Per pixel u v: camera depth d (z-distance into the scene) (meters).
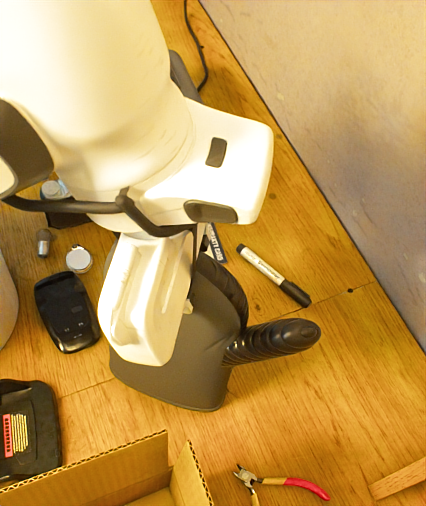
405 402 0.769
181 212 0.329
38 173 0.278
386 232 0.831
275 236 0.894
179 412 0.725
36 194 0.883
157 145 0.299
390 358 0.802
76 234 0.852
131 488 0.582
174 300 0.401
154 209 0.323
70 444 0.688
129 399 0.726
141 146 0.292
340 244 0.901
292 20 0.901
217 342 0.532
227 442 0.712
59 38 0.224
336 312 0.832
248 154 0.329
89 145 0.276
